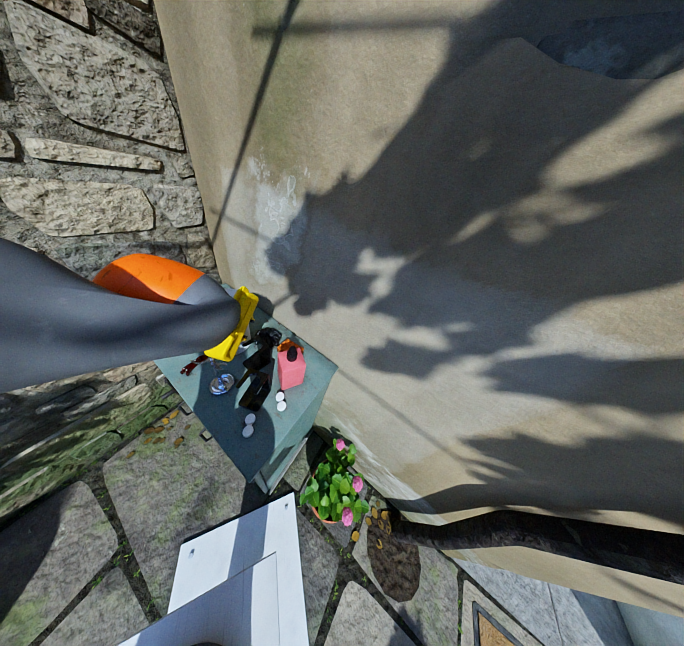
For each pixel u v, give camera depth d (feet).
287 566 2.678
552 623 2.880
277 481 3.309
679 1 0.524
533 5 0.645
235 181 1.912
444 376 1.545
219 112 1.622
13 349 0.377
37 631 1.984
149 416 3.479
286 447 2.288
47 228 1.602
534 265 0.935
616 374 0.945
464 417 1.621
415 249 1.221
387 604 2.657
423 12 0.773
